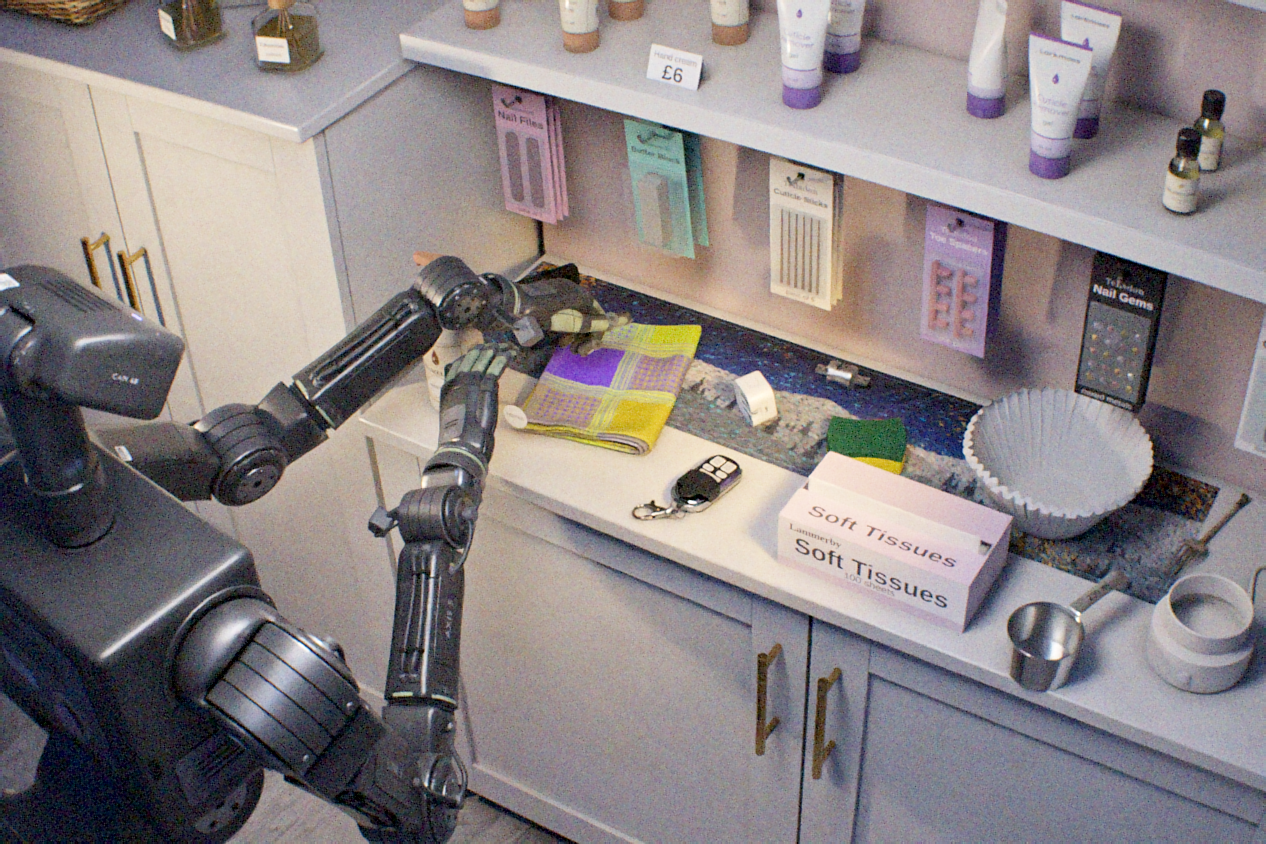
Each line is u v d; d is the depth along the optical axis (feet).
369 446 6.739
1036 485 5.998
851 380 6.424
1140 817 5.484
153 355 3.908
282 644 4.045
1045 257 5.861
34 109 6.716
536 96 6.169
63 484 4.093
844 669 5.845
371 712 4.229
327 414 5.738
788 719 6.200
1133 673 5.280
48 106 6.642
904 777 6.069
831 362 6.458
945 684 5.598
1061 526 5.592
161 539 4.258
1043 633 5.402
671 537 5.882
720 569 5.787
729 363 6.630
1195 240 4.666
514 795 7.734
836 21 5.375
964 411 6.347
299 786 4.375
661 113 5.444
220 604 4.198
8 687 4.745
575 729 7.122
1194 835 5.385
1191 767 5.169
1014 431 6.001
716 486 5.982
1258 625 5.406
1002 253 5.606
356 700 4.125
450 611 5.328
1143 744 5.137
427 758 5.002
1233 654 5.105
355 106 5.864
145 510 4.349
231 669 4.080
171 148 6.325
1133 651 5.354
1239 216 4.763
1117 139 5.124
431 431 6.386
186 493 5.503
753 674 6.152
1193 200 4.729
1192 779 5.198
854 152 5.109
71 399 3.791
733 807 6.816
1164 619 5.212
